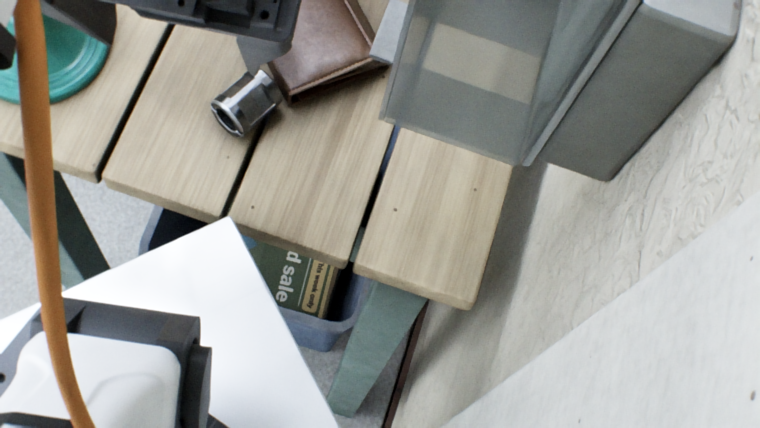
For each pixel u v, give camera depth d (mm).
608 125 393
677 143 352
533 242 597
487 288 734
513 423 378
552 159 435
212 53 617
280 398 516
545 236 562
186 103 599
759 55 292
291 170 592
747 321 189
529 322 522
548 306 487
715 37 319
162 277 533
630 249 369
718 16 318
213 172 583
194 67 611
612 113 383
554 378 336
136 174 575
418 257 581
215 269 540
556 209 556
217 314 530
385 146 609
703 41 322
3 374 491
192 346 398
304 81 594
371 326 788
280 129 602
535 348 483
